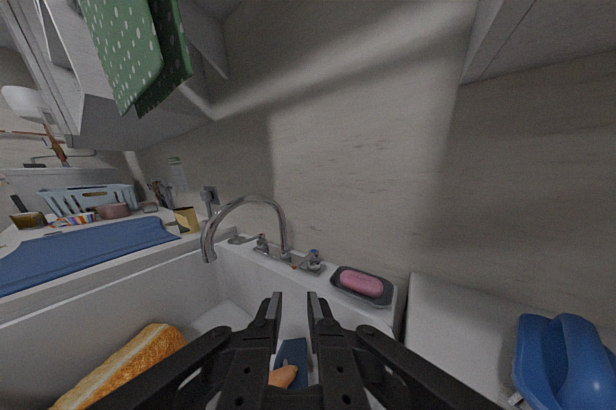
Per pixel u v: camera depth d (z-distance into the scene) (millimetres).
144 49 207
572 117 182
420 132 262
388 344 68
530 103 195
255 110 451
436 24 219
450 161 252
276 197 507
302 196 445
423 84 244
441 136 249
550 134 194
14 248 547
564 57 168
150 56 203
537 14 118
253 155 511
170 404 52
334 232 419
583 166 188
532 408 129
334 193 385
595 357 127
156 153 1042
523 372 145
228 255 555
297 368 357
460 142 239
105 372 334
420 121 258
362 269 403
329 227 423
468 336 205
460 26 208
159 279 461
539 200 213
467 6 201
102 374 331
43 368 321
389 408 59
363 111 300
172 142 844
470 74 195
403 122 271
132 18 200
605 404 110
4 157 1214
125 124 577
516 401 141
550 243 218
